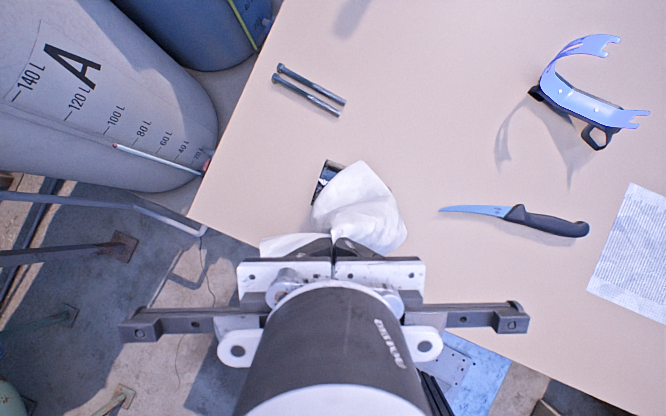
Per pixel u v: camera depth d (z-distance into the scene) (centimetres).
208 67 113.0
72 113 59.8
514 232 48.8
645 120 49.3
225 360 10.6
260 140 49.7
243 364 10.7
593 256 48.6
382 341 7.8
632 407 47.8
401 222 34.7
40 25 49.5
